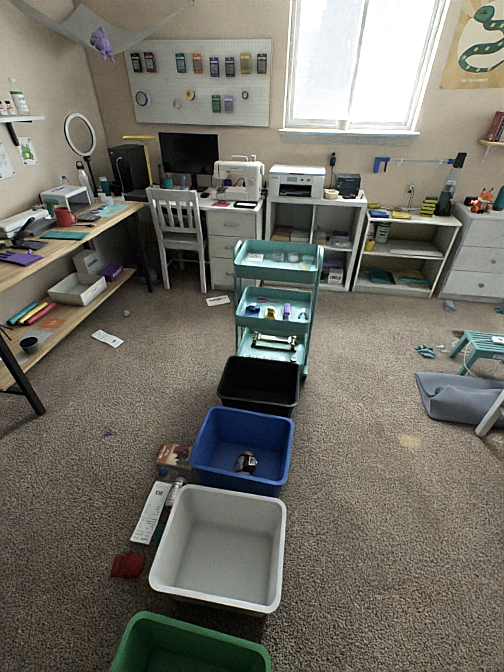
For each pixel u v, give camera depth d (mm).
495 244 2447
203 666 1000
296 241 2759
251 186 2467
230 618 1091
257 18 2240
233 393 1888
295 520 1337
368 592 1151
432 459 1570
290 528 1313
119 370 2044
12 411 1777
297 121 2617
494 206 2461
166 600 1127
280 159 2723
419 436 1674
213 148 2604
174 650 1012
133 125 2776
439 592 1156
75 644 1040
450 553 1253
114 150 2515
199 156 2659
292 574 1190
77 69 2476
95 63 2566
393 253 2653
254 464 1492
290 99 2542
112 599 1129
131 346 2238
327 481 1473
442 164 2542
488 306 2716
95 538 1279
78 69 2486
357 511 1370
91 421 1727
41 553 1238
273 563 1134
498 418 1699
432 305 2720
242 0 2203
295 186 2556
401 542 1279
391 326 2467
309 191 2455
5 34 1916
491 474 1514
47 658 1016
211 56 2388
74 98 2475
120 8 2344
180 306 2666
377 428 1710
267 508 1195
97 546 1257
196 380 1979
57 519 1334
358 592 1151
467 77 2226
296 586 1161
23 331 2036
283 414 1593
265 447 1586
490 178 2542
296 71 2435
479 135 2398
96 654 1023
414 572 1201
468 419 1719
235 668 975
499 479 1495
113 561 1218
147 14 2335
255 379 1867
